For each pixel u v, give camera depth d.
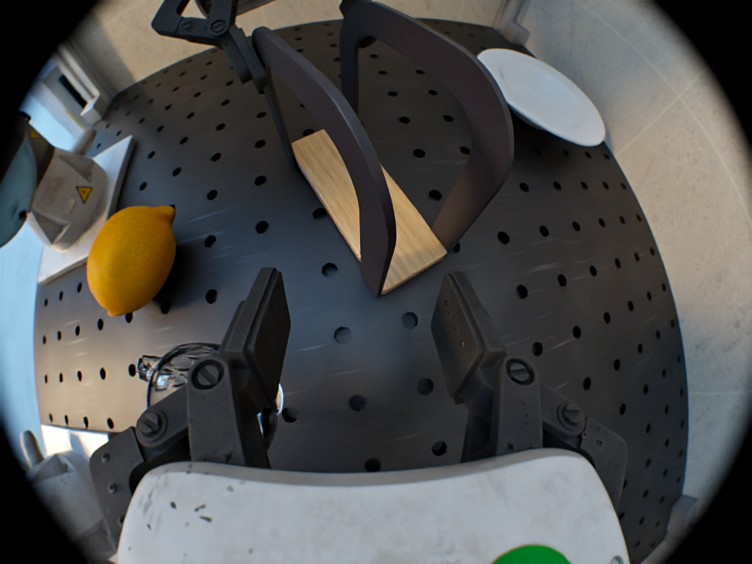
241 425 0.050
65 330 0.166
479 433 0.070
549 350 0.192
